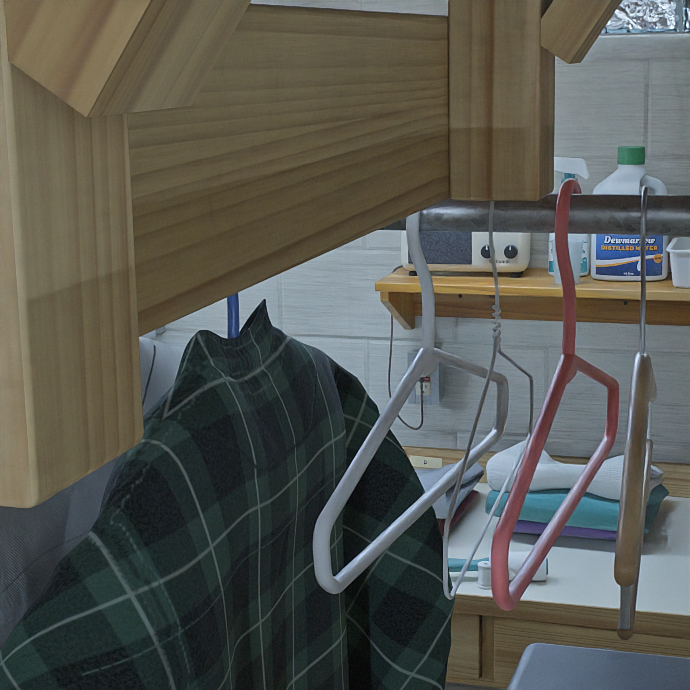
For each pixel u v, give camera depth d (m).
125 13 0.182
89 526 1.088
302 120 0.414
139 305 0.316
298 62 0.408
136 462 0.901
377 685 1.341
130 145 0.308
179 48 0.199
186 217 0.338
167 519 0.888
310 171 0.422
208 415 0.962
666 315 2.929
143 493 0.880
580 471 2.652
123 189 0.222
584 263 2.876
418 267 0.985
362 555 0.911
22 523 0.998
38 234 0.197
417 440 3.170
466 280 2.870
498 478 2.703
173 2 0.187
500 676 2.523
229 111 0.361
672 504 2.934
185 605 0.883
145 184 0.316
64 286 0.205
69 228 0.206
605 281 2.822
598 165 2.930
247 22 0.370
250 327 1.074
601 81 2.894
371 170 0.482
